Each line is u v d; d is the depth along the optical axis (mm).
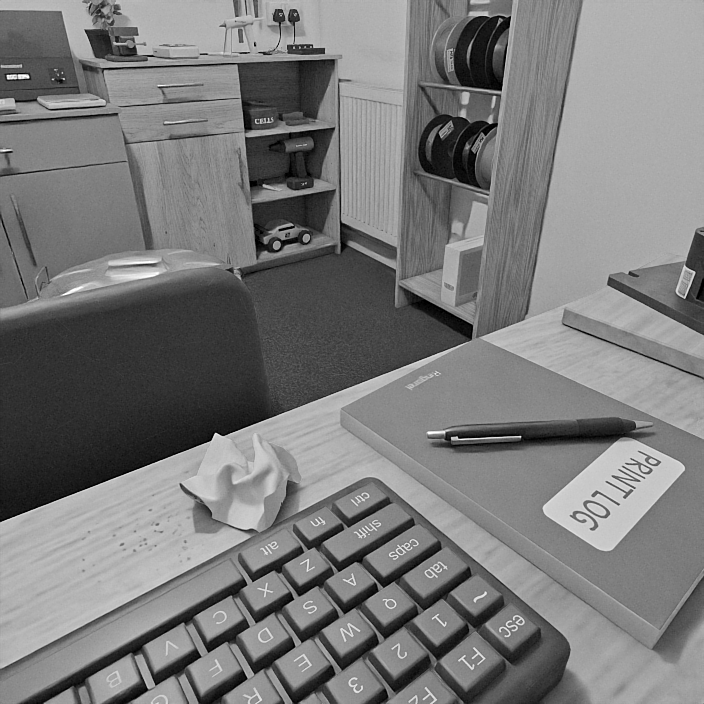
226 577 252
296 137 2667
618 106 1517
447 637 224
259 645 223
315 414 390
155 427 389
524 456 331
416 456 331
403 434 349
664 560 267
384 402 378
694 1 1303
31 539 297
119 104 1911
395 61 2183
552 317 517
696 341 443
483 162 1678
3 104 1661
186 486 300
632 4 1415
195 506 316
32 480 356
